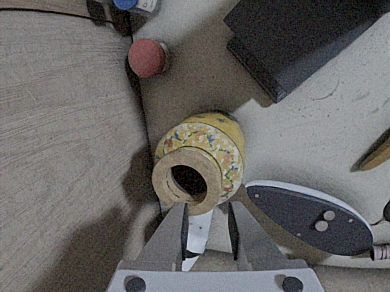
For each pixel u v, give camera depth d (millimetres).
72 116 234
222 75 307
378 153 265
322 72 266
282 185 298
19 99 174
